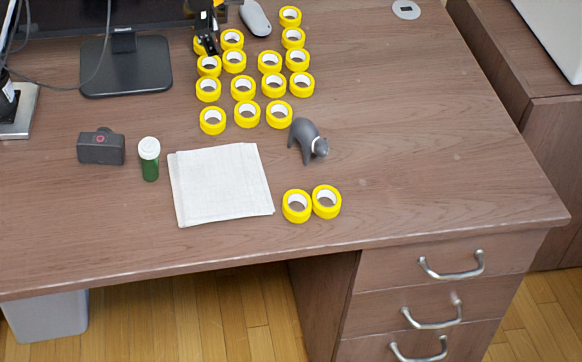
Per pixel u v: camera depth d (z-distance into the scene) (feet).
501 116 4.874
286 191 4.328
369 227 4.166
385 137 4.687
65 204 4.196
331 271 5.037
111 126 4.657
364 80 5.079
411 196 4.344
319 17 5.587
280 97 4.918
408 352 5.248
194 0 4.098
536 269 6.525
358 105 4.893
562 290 6.729
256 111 4.721
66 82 4.940
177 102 4.842
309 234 4.111
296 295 6.329
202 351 6.122
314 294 5.621
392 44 5.381
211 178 4.340
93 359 6.043
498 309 5.047
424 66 5.214
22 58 5.099
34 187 4.278
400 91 5.011
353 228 4.155
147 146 4.180
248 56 5.216
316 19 5.567
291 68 5.110
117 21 4.756
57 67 5.046
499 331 6.397
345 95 4.959
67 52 5.166
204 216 4.132
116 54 5.112
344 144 4.626
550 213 4.307
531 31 5.608
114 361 6.036
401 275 4.541
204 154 4.475
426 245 4.364
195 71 5.075
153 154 4.166
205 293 6.511
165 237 4.056
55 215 4.139
